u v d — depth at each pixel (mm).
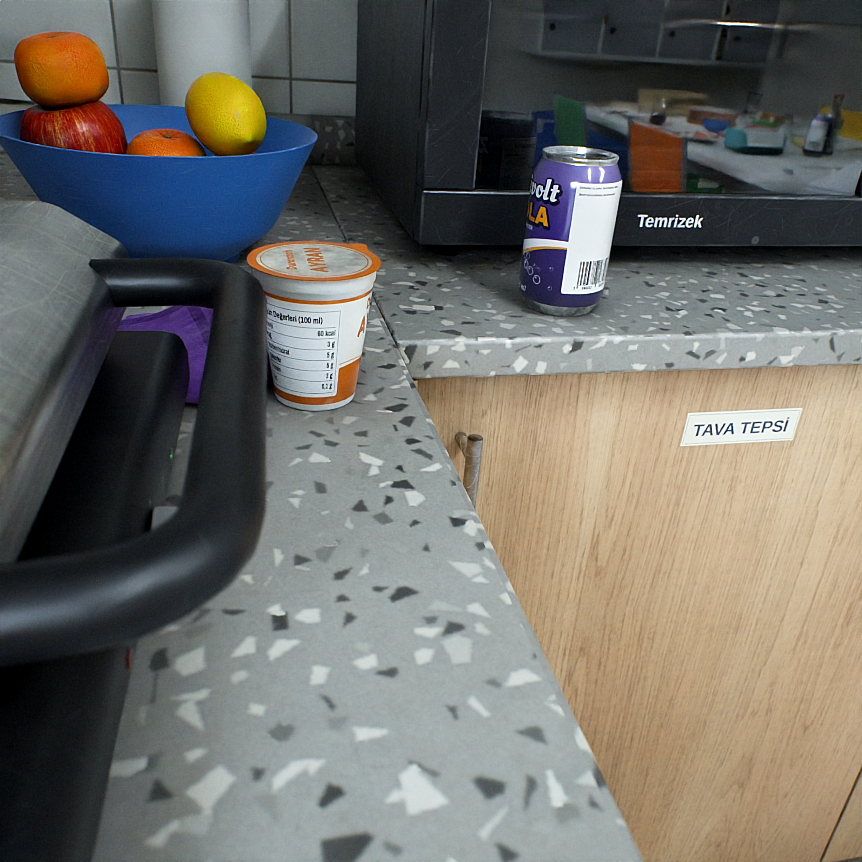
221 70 872
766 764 969
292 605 315
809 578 830
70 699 206
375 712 272
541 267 607
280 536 353
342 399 461
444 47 621
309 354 436
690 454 717
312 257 442
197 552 179
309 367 440
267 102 1032
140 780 243
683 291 703
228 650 292
